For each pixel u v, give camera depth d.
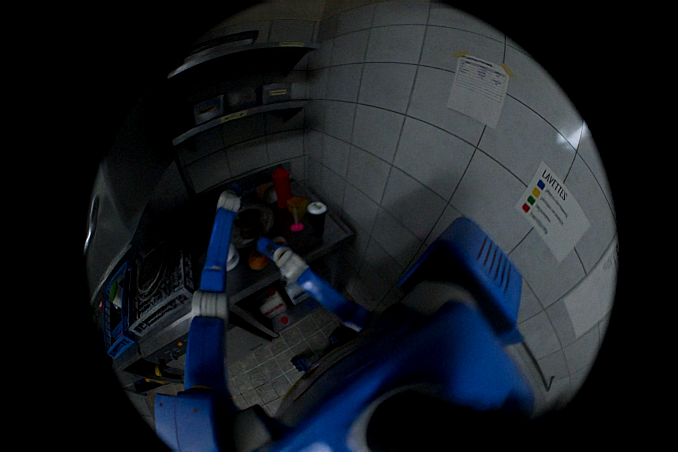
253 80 0.410
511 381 0.080
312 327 1.281
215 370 0.149
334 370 0.155
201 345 0.171
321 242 0.703
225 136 0.562
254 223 0.592
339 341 1.025
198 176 0.594
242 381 0.872
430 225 0.550
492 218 0.352
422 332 0.127
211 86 0.284
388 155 0.546
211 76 0.233
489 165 0.292
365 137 0.579
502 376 0.086
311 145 0.912
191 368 0.122
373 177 0.662
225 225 0.375
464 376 0.093
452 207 0.449
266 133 0.714
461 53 0.121
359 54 0.323
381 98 0.418
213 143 0.539
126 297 0.234
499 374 0.089
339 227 0.770
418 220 0.584
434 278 0.211
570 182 0.098
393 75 0.323
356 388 0.092
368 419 0.071
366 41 0.255
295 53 0.318
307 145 0.947
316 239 0.710
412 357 0.106
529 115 0.115
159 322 0.319
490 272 0.156
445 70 0.204
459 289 0.182
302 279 0.466
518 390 0.069
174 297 0.353
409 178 0.529
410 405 0.064
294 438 0.059
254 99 0.508
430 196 0.497
